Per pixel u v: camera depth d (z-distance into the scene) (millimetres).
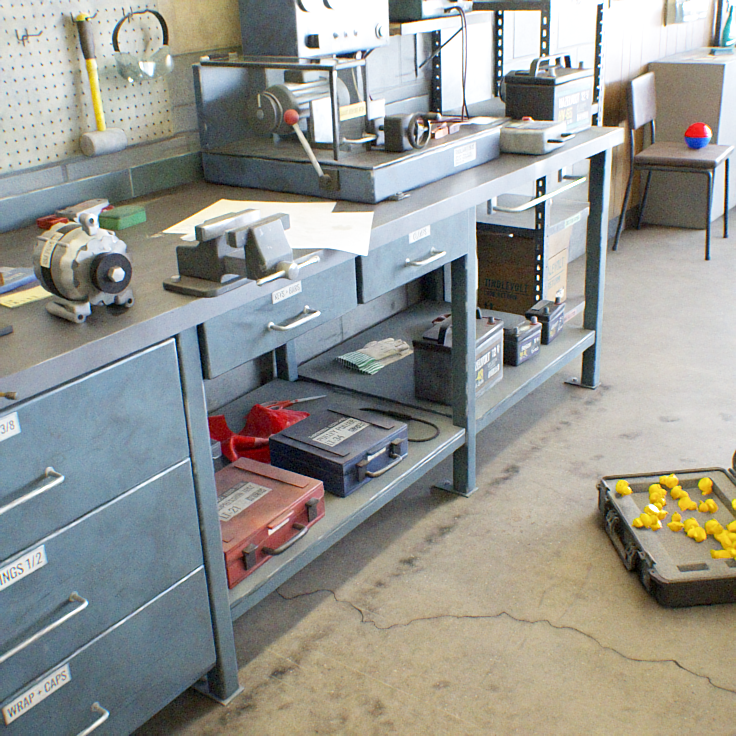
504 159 2716
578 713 1986
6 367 1448
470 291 2563
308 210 2255
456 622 2271
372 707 2027
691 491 2674
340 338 3369
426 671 2121
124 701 1785
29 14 2134
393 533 2631
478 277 3727
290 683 2104
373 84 3233
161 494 1757
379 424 2529
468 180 2488
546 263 3498
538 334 3141
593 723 1959
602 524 2628
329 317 2063
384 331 3424
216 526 1915
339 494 2391
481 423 2780
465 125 2727
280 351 3038
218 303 1747
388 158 2335
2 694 1553
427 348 2809
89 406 1581
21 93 2157
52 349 1508
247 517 2140
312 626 2280
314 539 2221
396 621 2284
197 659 1932
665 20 5191
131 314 1644
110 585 1698
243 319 1842
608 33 4651
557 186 4535
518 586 2389
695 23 5584
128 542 1713
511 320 3472
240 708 2040
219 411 2873
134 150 2475
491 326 2904
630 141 4747
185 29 2532
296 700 2055
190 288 1717
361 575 2459
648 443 3041
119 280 1584
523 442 3083
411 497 2801
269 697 2067
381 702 2039
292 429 2530
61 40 2212
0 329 1570
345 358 3145
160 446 1730
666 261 4759
